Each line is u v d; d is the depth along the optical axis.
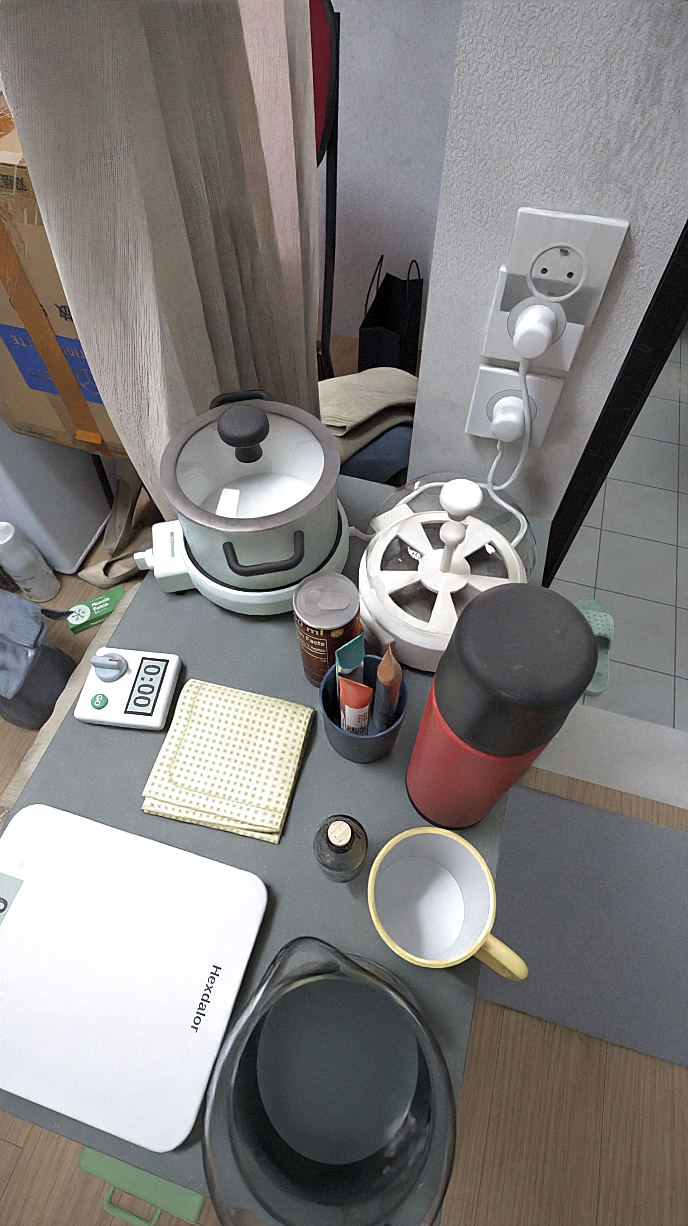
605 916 1.132
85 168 0.415
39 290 0.849
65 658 1.308
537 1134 0.973
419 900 0.458
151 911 0.443
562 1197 0.934
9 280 0.848
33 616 1.161
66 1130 0.393
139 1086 0.390
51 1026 0.407
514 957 0.372
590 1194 0.936
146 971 0.424
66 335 0.906
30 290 0.852
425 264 1.782
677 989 1.071
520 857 1.186
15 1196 0.934
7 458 1.206
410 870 0.469
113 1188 0.791
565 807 1.236
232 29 0.502
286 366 0.783
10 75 0.364
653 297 0.488
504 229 0.477
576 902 1.144
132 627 0.590
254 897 0.448
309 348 0.746
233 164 0.566
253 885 0.453
